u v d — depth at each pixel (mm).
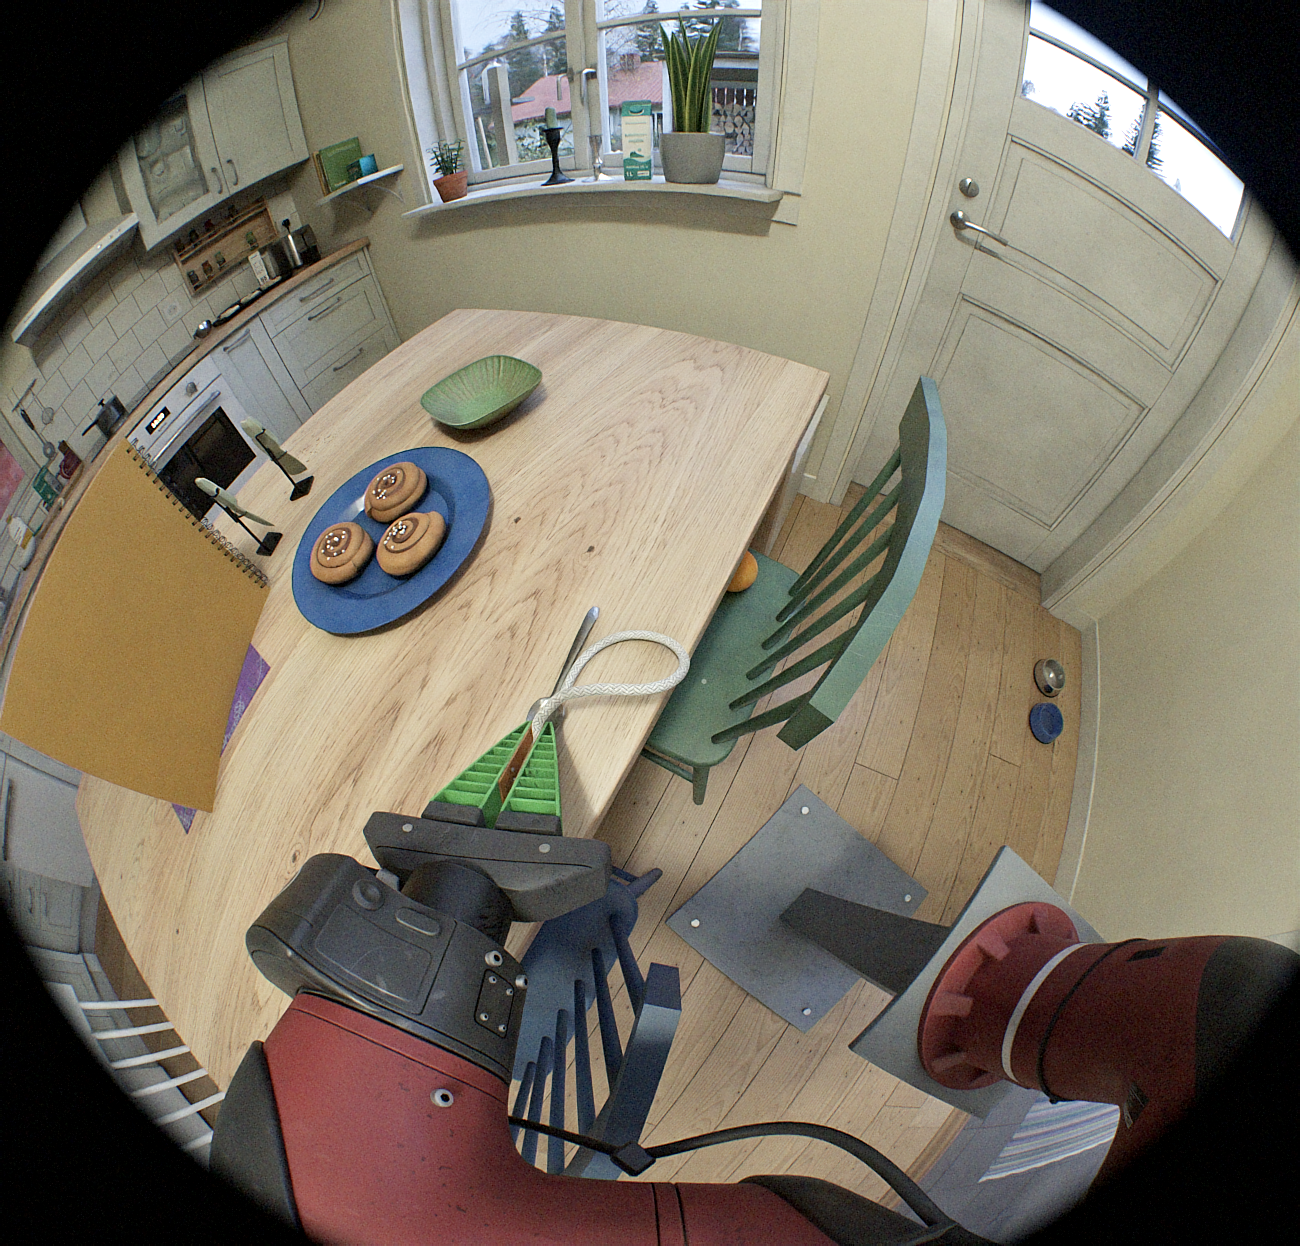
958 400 1038
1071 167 300
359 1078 51
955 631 1223
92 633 161
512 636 404
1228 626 486
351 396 645
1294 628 246
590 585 430
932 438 339
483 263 1138
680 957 829
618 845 962
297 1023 59
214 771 312
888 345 902
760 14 281
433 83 516
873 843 945
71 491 464
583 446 529
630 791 1026
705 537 457
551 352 657
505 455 526
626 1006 765
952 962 252
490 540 459
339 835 306
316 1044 54
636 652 396
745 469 507
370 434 574
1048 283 598
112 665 185
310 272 977
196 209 419
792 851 938
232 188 493
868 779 1025
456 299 1321
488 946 122
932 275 774
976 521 1334
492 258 1111
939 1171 347
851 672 235
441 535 428
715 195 667
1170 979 63
